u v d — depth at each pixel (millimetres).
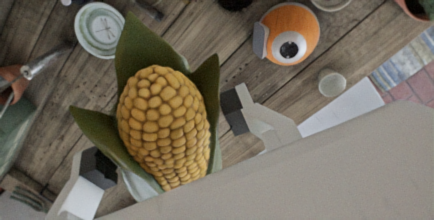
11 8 468
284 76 489
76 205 123
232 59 480
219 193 87
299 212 76
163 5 442
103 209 791
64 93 587
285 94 508
